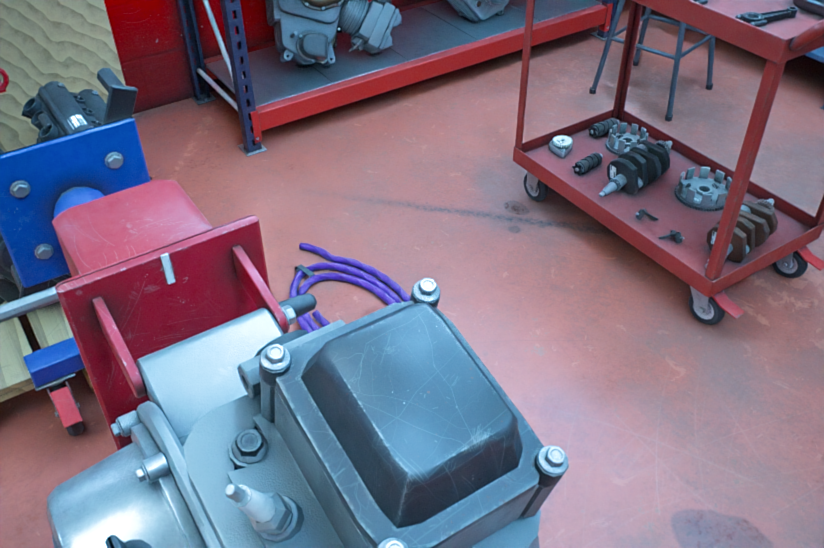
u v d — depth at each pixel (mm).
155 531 501
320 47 2789
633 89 3118
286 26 2802
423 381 350
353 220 2489
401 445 331
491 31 3208
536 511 392
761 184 2612
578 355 2038
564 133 2561
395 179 2660
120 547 457
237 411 416
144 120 2980
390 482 331
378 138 2861
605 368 2003
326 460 352
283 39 2808
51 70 2123
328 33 2847
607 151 2508
